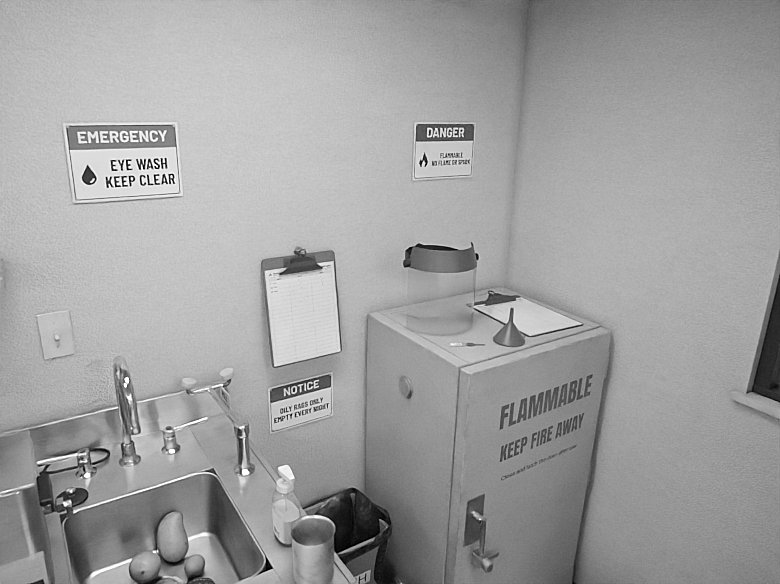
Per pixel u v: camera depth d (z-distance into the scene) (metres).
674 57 1.506
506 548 1.763
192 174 1.442
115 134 1.319
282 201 1.595
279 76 1.496
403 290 1.916
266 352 1.695
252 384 1.697
